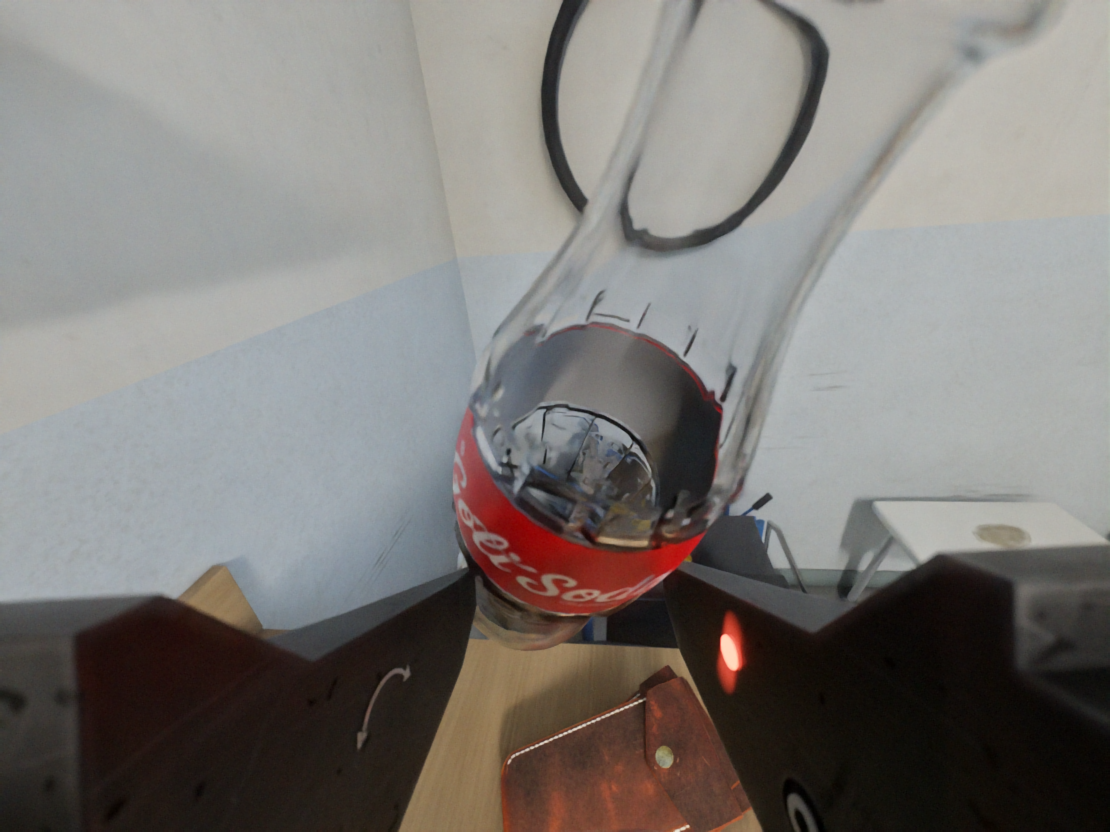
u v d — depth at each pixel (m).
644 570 0.064
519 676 0.418
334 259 0.652
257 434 0.509
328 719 0.051
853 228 1.009
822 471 1.316
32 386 0.317
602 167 1.004
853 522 1.391
